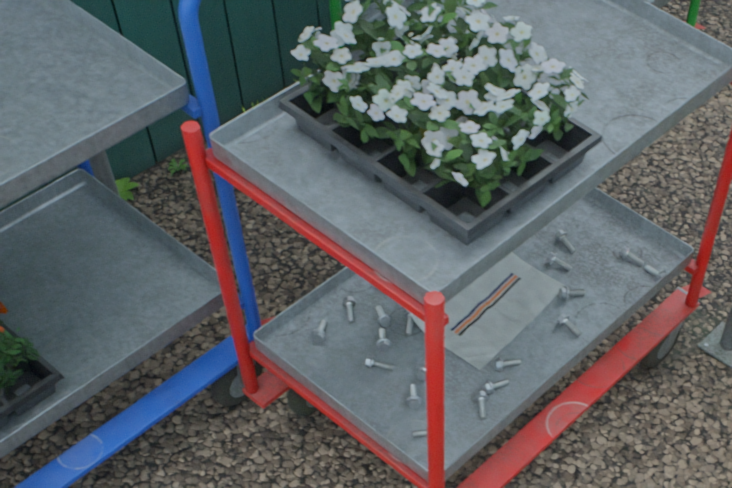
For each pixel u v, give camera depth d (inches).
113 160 100.26
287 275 97.68
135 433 79.34
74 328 78.23
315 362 78.11
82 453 78.01
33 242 82.63
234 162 62.78
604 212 89.15
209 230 68.45
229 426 87.95
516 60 61.11
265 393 82.23
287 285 97.00
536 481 87.14
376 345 79.41
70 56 68.21
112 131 63.33
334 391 76.76
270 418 88.69
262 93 110.10
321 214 60.02
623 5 75.18
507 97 59.01
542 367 79.40
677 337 93.94
